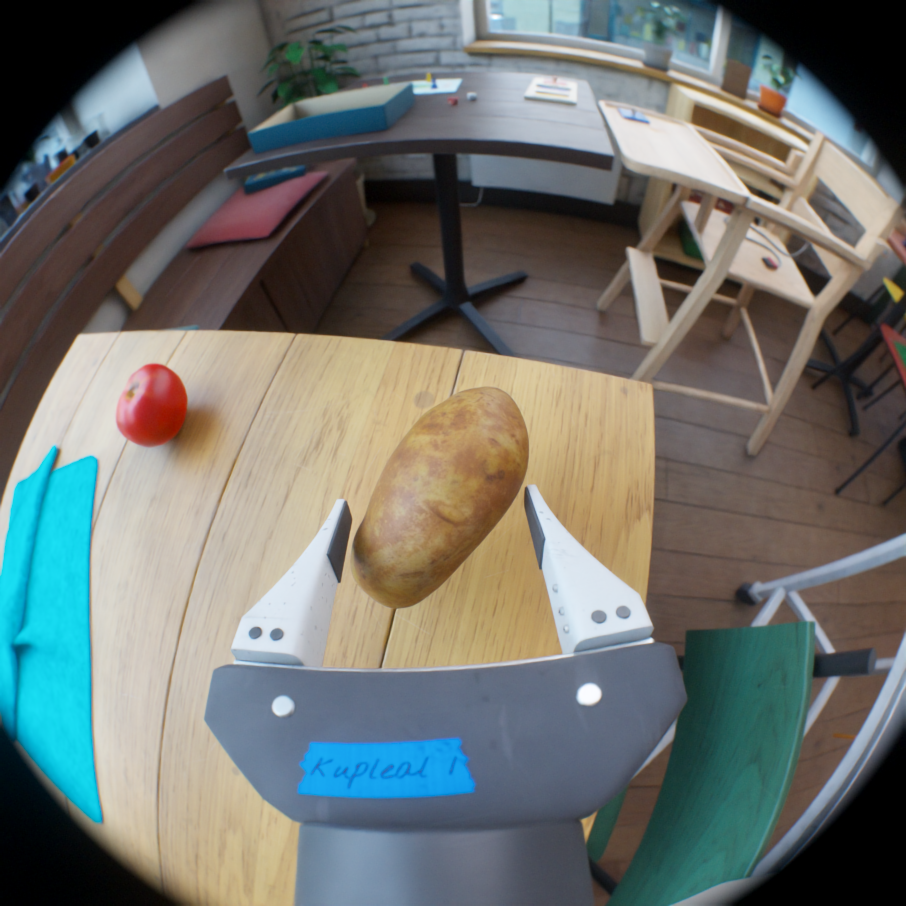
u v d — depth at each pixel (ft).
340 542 0.474
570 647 0.325
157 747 0.534
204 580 0.704
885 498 2.864
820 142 1.243
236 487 0.790
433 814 0.179
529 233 4.833
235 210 3.018
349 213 4.045
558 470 0.762
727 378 3.690
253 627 0.325
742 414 3.495
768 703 0.616
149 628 0.657
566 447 0.781
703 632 0.971
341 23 2.547
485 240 4.796
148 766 0.507
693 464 3.313
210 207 3.416
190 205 3.104
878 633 2.224
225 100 2.645
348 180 3.764
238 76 2.653
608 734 0.216
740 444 3.356
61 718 0.513
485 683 0.265
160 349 1.013
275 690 0.259
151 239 2.635
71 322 2.041
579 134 1.517
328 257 3.903
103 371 1.018
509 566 0.692
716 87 2.610
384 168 4.879
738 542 2.959
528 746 0.217
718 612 2.728
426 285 4.454
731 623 2.668
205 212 3.374
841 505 2.941
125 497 0.799
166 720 0.567
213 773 0.522
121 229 2.233
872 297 2.946
